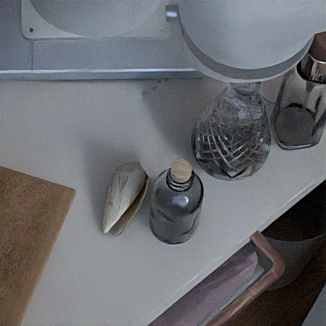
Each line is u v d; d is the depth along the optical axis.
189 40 0.523
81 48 0.840
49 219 0.766
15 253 0.751
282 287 1.573
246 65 0.508
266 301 1.560
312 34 0.485
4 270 0.744
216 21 0.454
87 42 0.843
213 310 1.127
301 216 1.594
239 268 1.105
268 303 1.559
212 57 0.513
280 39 0.475
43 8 0.832
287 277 1.517
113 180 0.772
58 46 0.839
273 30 0.461
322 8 0.454
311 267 1.593
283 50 0.495
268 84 0.848
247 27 0.454
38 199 0.774
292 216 1.618
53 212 0.769
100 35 0.839
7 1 0.858
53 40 0.841
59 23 0.834
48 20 0.842
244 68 0.513
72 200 0.782
